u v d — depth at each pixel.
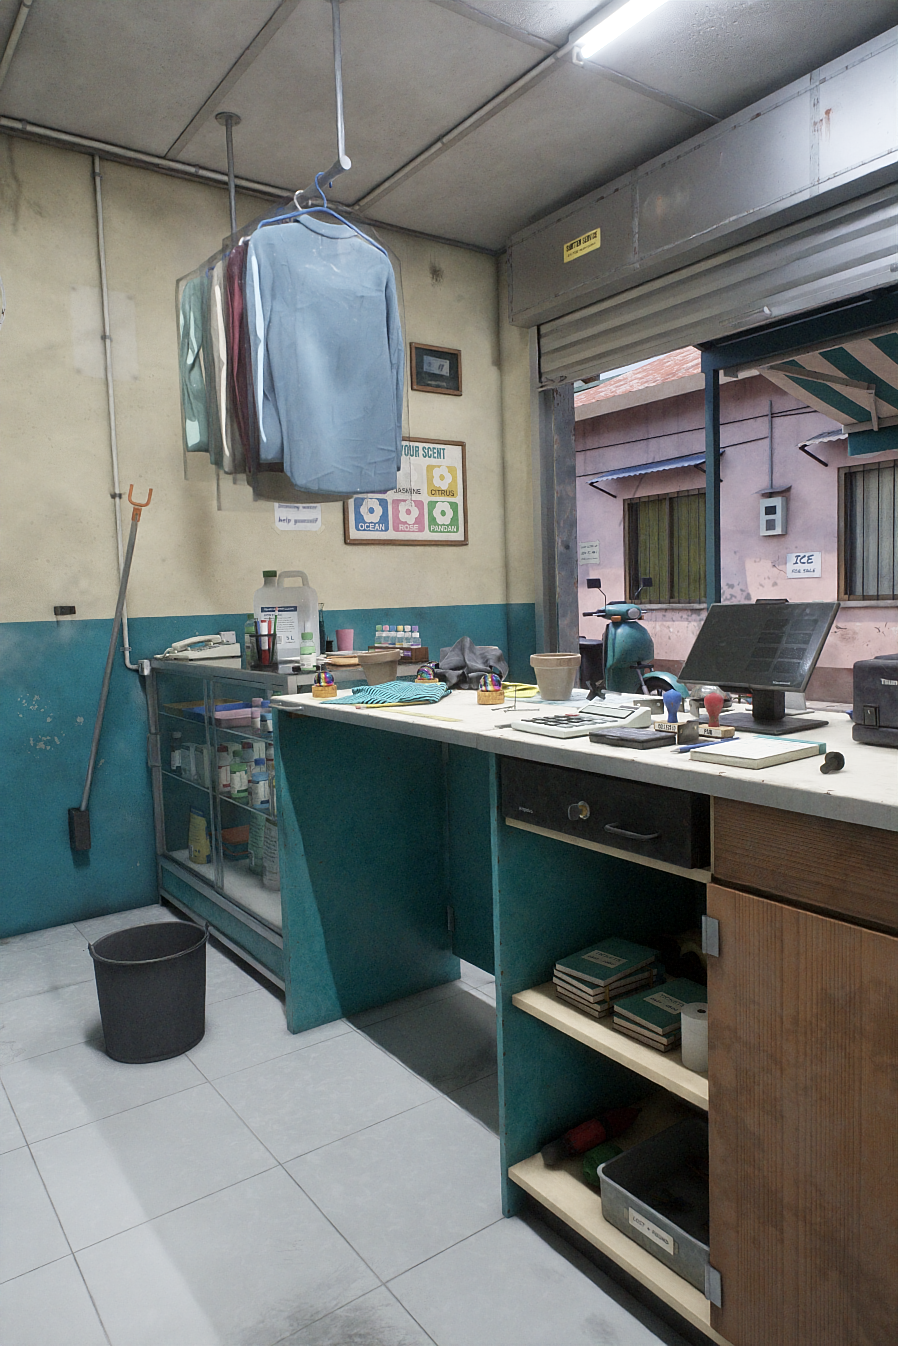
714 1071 1.212
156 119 2.962
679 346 3.289
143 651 3.350
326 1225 1.629
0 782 3.087
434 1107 1.996
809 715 1.630
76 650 3.211
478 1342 1.363
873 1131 1.029
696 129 3.137
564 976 1.566
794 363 5.209
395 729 1.779
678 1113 1.775
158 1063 2.227
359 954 2.457
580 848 1.692
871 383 5.249
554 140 3.182
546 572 4.082
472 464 4.200
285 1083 2.115
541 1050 1.659
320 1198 1.703
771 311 2.971
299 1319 1.417
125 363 3.262
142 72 2.700
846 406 5.632
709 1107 1.223
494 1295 1.453
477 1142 1.862
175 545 3.401
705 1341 1.322
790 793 1.062
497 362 4.257
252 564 3.586
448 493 4.118
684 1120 1.616
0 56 2.600
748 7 2.487
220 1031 2.384
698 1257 1.316
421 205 3.673
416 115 2.988
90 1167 1.820
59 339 3.129
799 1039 1.100
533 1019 1.643
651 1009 1.449
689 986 1.529
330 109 2.935
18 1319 1.435
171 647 3.411
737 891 1.162
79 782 3.239
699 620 8.993
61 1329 1.412
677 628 9.229
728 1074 1.193
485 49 2.640
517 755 1.474
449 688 2.297
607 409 9.165
